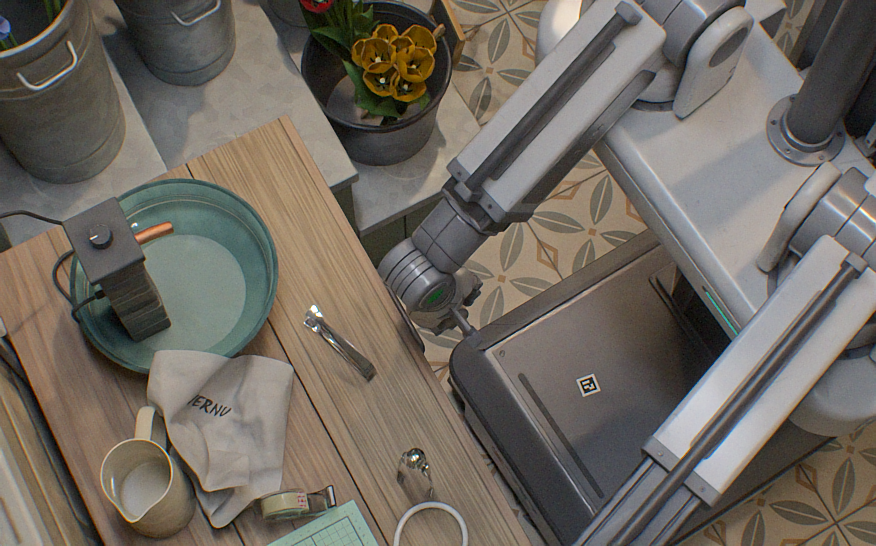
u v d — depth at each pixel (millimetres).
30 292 1809
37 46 1641
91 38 1760
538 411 2300
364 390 1757
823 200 1322
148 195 1778
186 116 2292
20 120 1791
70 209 1982
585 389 2312
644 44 1433
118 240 1548
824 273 1316
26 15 1886
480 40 2852
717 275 1492
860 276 1310
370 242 2541
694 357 2330
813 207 1343
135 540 1691
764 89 1566
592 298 2369
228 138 2276
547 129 1484
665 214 1525
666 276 2362
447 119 2541
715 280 1495
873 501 2500
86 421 1746
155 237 1596
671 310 2354
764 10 1603
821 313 1282
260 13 2361
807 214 1342
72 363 1774
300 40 2604
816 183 1337
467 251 1563
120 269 1539
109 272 1535
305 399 1754
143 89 2311
